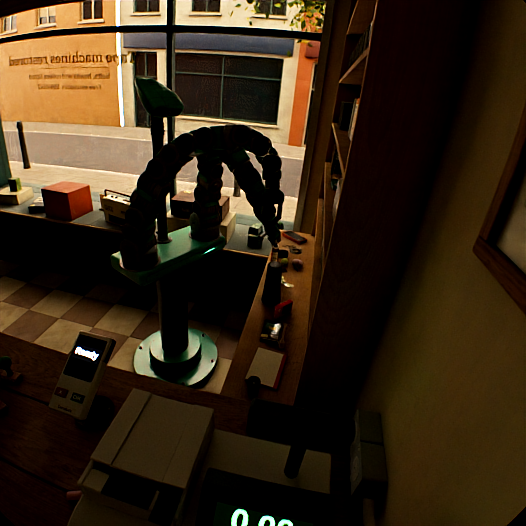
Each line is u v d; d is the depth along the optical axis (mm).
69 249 2605
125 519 366
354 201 578
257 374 1009
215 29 2170
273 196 1167
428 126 496
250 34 2148
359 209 583
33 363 774
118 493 357
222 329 2337
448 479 311
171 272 1505
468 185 401
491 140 353
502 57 333
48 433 618
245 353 1093
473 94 410
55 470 552
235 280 2421
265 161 1131
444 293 425
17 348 809
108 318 2316
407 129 505
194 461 405
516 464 216
